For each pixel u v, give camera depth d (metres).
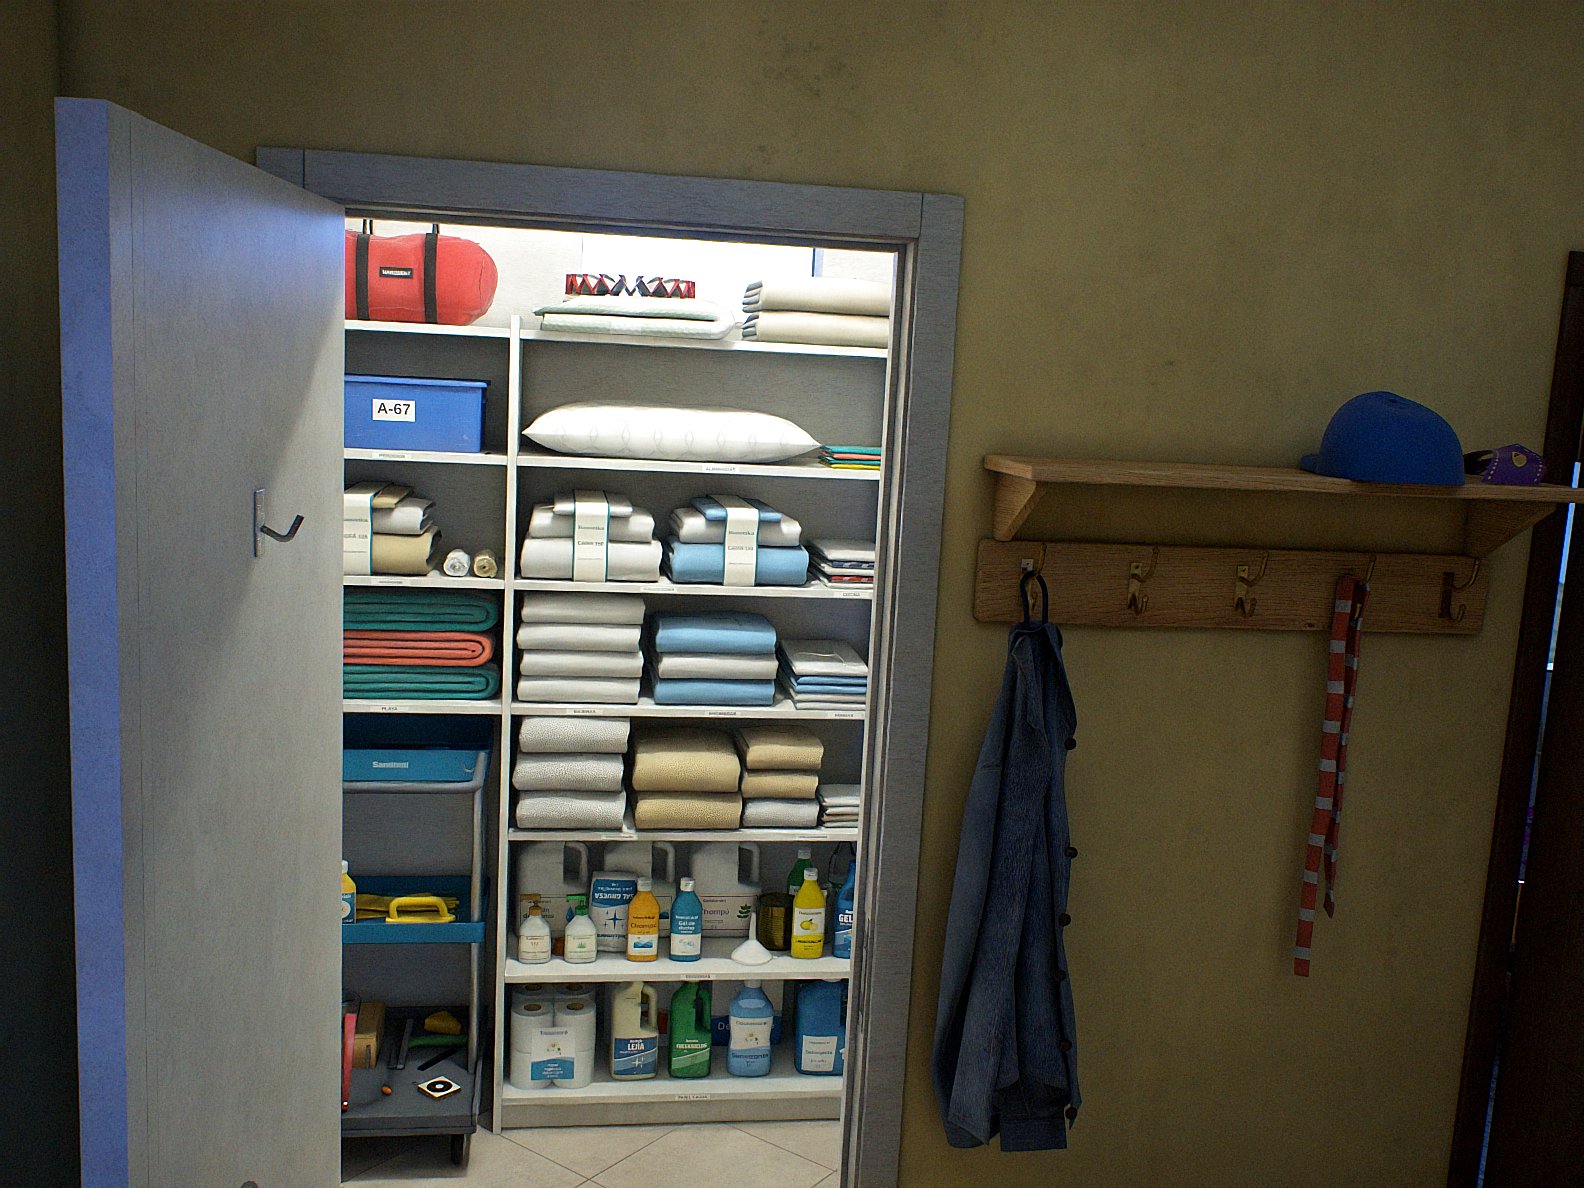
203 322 1.381
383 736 3.712
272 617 1.657
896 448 2.117
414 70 1.914
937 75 2.014
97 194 1.146
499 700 3.435
